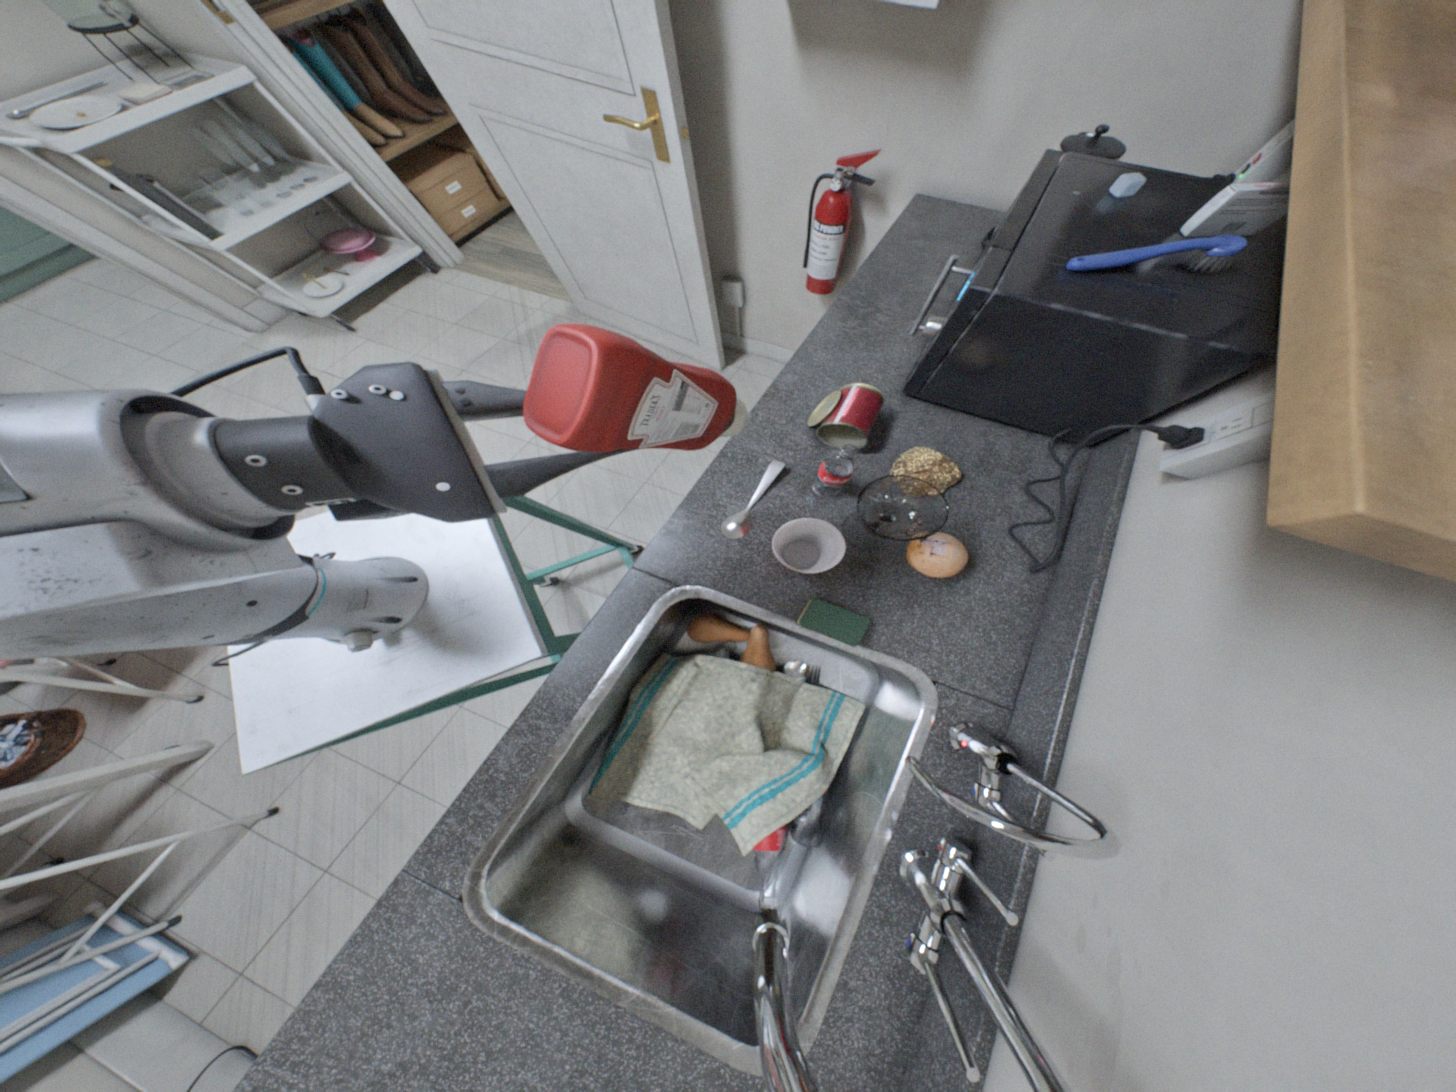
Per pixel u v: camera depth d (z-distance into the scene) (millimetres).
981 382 619
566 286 1836
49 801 1171
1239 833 276
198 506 158
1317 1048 207
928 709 514
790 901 547
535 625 542
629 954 438
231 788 1189
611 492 1612
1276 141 632
